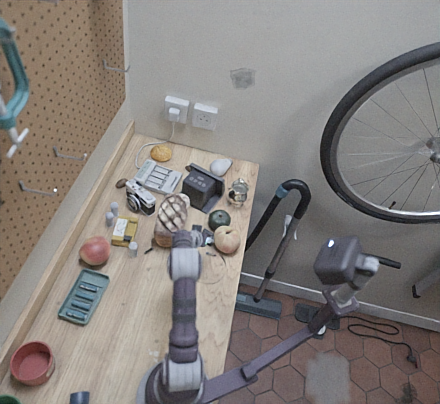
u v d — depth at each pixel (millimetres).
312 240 1740
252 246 1858
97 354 922
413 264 1741
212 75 1201
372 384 1896
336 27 1028
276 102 1234
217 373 942
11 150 588
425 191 1404
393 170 1357
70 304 983
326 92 1176
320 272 690
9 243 722
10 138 582
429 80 1091
